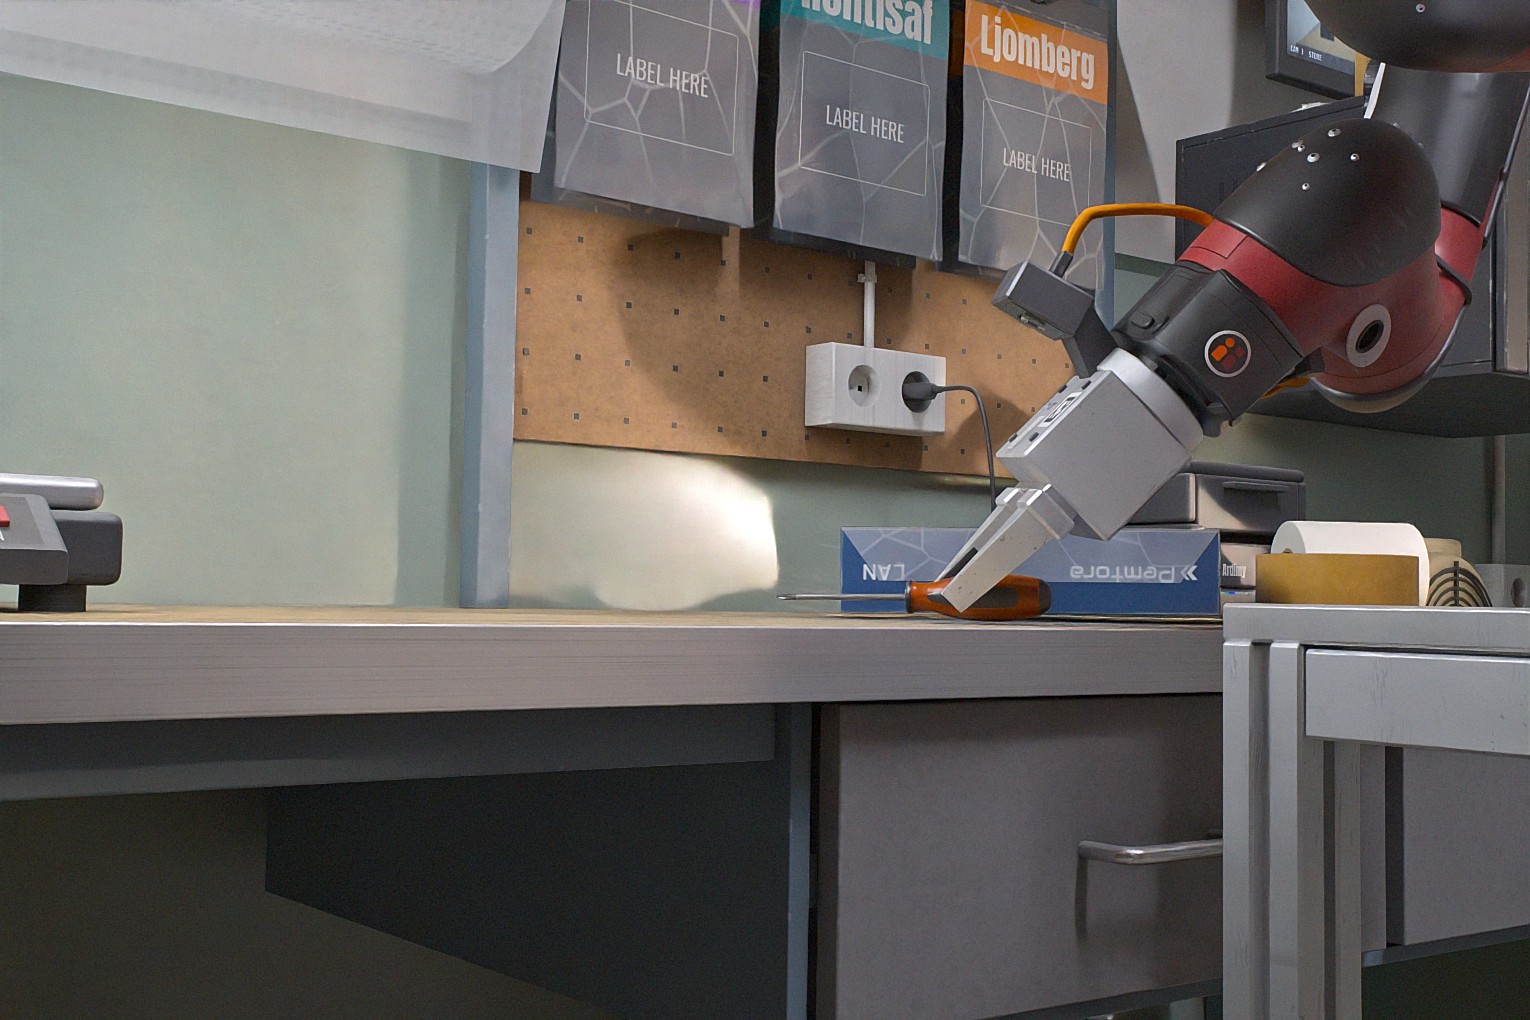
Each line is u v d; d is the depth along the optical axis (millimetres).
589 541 1530
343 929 1382
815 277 1665
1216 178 1977
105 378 1284
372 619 723
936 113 1685
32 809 1245
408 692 654
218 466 1333
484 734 720
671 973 869
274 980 1347
